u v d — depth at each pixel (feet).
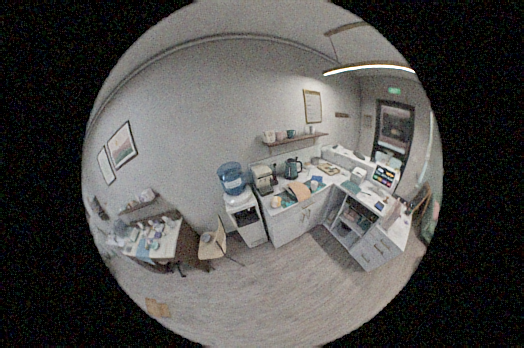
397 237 0.883
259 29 1.346
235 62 2.055
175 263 2.860
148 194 2.241
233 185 2.731
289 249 3.931
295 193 2.888
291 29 1.282
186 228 3.413
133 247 1.412
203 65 1.763
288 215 2.966
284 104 3.233
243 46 1.799
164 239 2.293
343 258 2.713
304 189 2.952
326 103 3.797
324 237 3.973
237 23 0.930
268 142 3.160
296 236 4.083
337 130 4.776
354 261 2.336
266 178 3.030
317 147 4.610
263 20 0.906
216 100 2.459
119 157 1.414
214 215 4.082
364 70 2.459
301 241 4.151
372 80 2.762
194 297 1.750
